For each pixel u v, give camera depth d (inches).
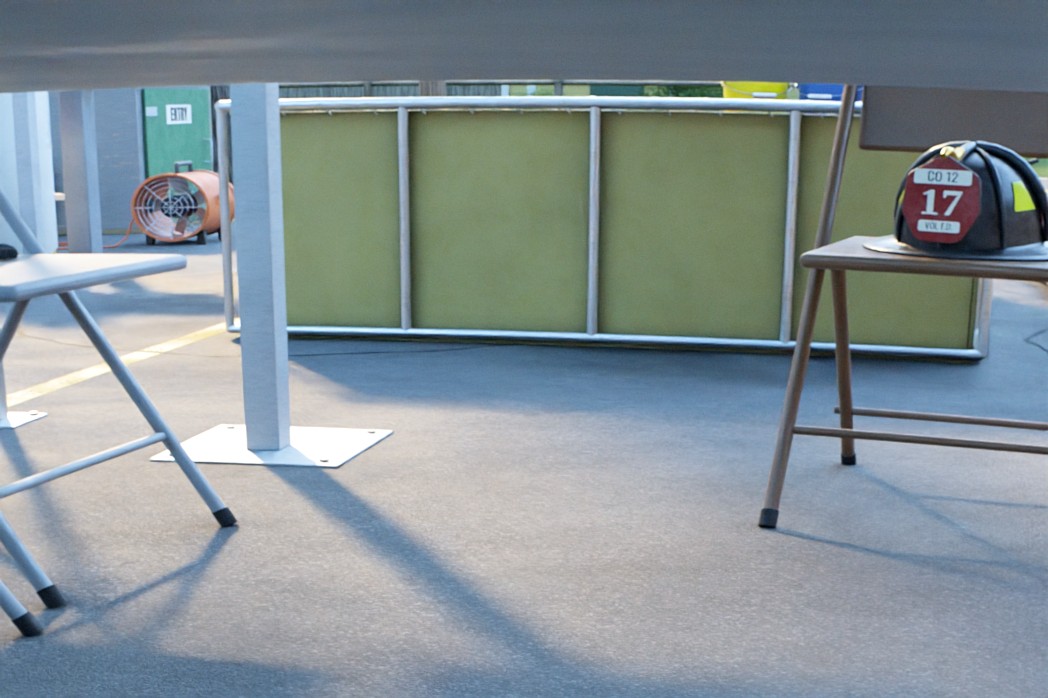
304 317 166.52
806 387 139.47
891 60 14.94
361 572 85.27
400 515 96.60
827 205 96.23
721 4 7.73
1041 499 101.23
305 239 162.81
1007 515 97.19
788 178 149.06
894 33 9.97
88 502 100.38
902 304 152.96
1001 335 174.03
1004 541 91.45
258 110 102.96
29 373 148.98
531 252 158.57
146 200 285.72
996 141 95.95
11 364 154.53
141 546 90.44
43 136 231.51
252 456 111.65
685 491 102.36
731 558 87.74
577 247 157.37
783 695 67.97
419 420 124.55
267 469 108.62
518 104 151.03
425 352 157.75
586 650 73.43
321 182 159.82
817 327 155.76
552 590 82.14
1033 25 8.42
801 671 70.76
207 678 70.08
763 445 115.93
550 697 67.81
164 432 93.05
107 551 89.52
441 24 9.84
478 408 129.23
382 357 154.85
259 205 105.83
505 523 94.76
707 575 84.67
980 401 134.33
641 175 152.91
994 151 87.47
